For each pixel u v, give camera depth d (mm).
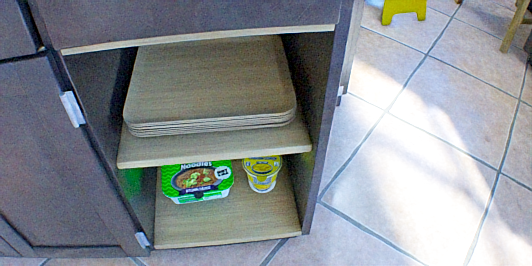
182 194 841
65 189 587
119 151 633
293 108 657
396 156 1144
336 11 417
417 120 1256
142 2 374
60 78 436
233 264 896
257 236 836
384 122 1247
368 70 1443
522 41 1673
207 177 876
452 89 1378
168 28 402
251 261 903
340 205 1021
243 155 645
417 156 1144
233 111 659
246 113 651
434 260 896
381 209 1010
